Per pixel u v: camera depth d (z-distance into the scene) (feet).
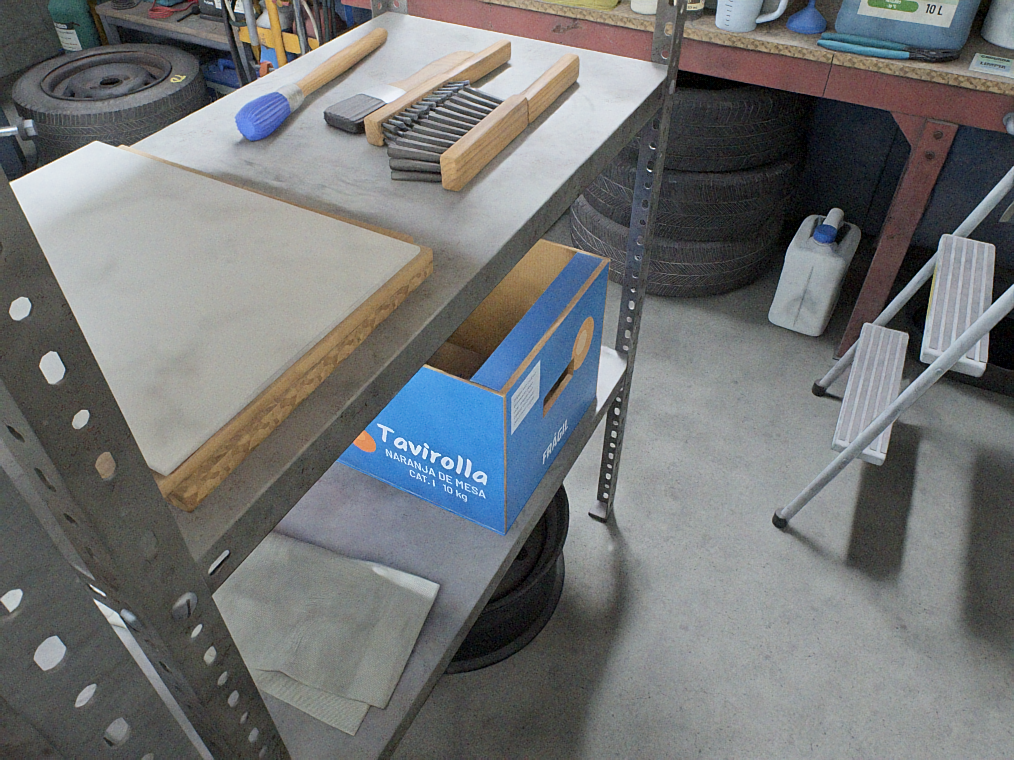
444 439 3.016
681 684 4.134
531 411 3.009
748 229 6.101
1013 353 5.991
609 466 5.234
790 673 4.176
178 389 1.543
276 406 1.611
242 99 2.828
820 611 4.444
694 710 4.033
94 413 1.083
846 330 5.833
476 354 4.054
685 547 4.762
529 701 4.069
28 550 0.739
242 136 2.617
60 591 0.791
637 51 5.319
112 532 1.187
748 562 4.683
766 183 5.865
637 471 5.202
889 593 4.527
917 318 6.305
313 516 3.329
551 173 2.424
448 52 3.151
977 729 3.958
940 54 4.543
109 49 8.016
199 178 2.156
